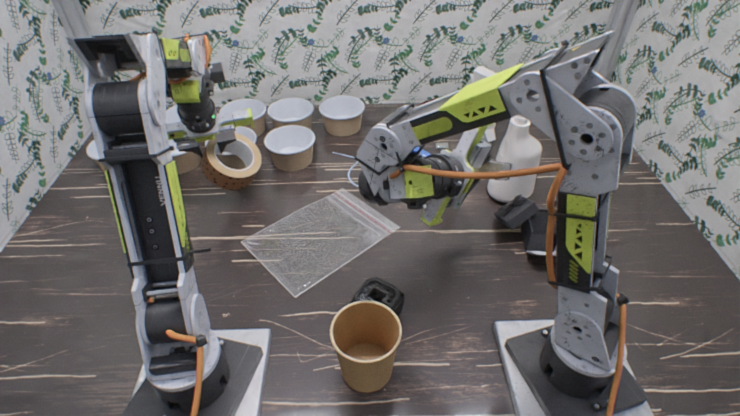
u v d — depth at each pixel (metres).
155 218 0.562
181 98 0.740
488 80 0.502
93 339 0.732
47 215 0.948
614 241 0.887
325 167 1.066
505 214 0.880
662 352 0.711
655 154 1.039
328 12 1.114
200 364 0.547
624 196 0.986
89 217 0.944
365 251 0.871
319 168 1.064
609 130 0.406
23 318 0.762
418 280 0.818
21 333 0.741
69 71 1.097
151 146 0.493
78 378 0.683
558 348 0.604
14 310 0.774
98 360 0.705
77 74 1.128
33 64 0.976
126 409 0.615
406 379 0.680
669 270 0.833
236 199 0.984
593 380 0.589
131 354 0.712
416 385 0.673
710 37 0.869
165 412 0.612
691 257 0.856
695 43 0.908
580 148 0.432
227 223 0.929
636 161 1.079
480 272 0.831
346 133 1.156
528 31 1.162
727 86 0.832
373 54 1.189
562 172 0.445
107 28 1.121
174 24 1.120
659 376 0.682
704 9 0.882
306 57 1.188
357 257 0.859
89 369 0.694
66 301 0.787
